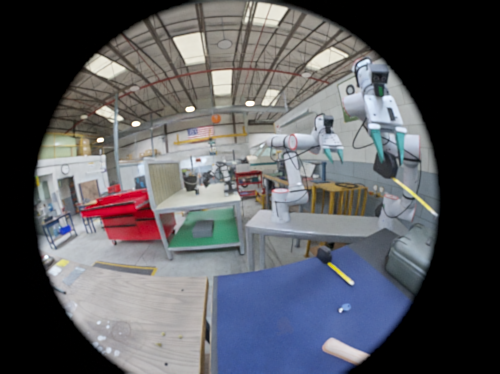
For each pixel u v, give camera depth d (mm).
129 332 174
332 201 1098
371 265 300
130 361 102
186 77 5324
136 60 2590
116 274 371
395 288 171
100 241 2212
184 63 4124
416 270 126
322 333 171
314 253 1481
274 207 938
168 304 292
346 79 970
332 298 251
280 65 4883
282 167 3380
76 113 3561
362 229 650
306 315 230
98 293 256
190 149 8450
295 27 1450
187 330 221
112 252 1869
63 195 3999
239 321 247
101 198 1800
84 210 1322
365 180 1210
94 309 191
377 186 940
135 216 1959
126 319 208
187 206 1608
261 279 377
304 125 2334
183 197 2059
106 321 175
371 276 258
